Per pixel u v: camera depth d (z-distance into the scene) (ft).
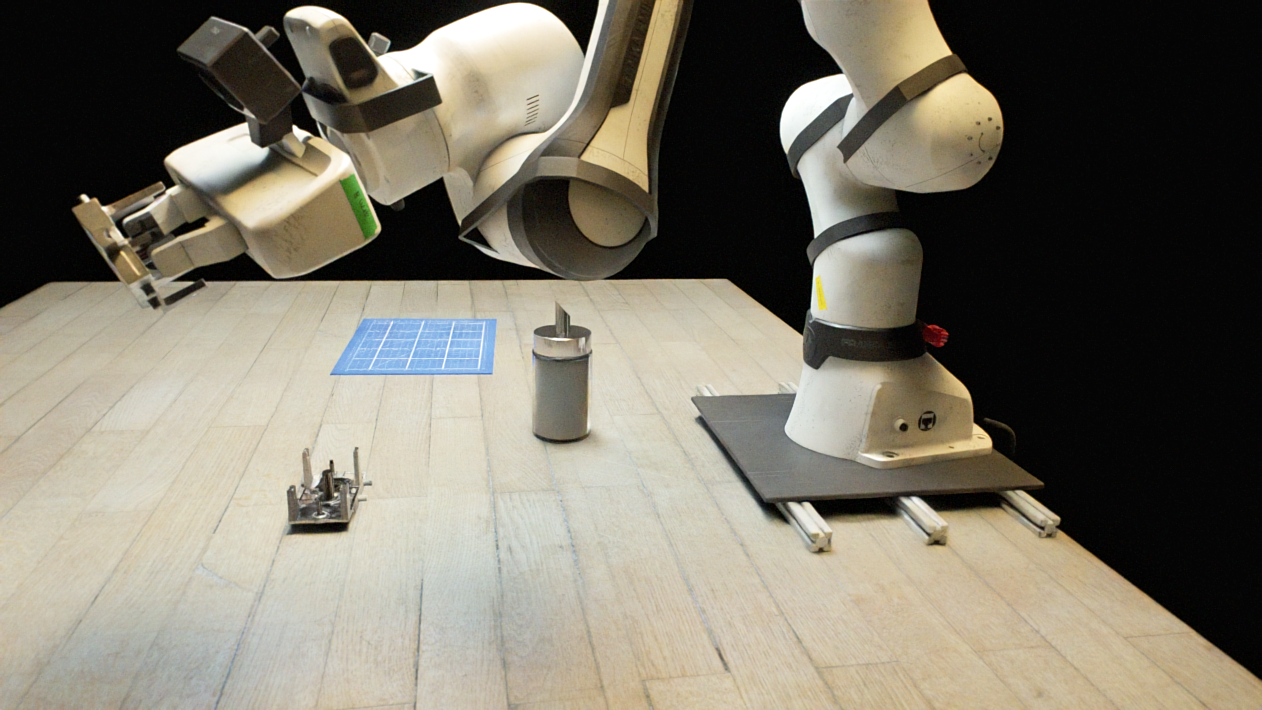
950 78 2.778
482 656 2.214
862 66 2.825
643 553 2.715
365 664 2.170
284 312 5.195
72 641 2.225
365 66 1.907
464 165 2.145
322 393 3.940
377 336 4.769
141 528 2.763
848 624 2.398
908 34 2.785
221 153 2.048
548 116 2.225
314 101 1.985
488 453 3.383
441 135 2.024
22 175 8.081
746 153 9.115
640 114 2.017
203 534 2.739
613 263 2.030
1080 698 2.145
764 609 2.451
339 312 5.237
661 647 2.272
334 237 1.772
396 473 3.191
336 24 1.845
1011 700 2.128
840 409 3.216
